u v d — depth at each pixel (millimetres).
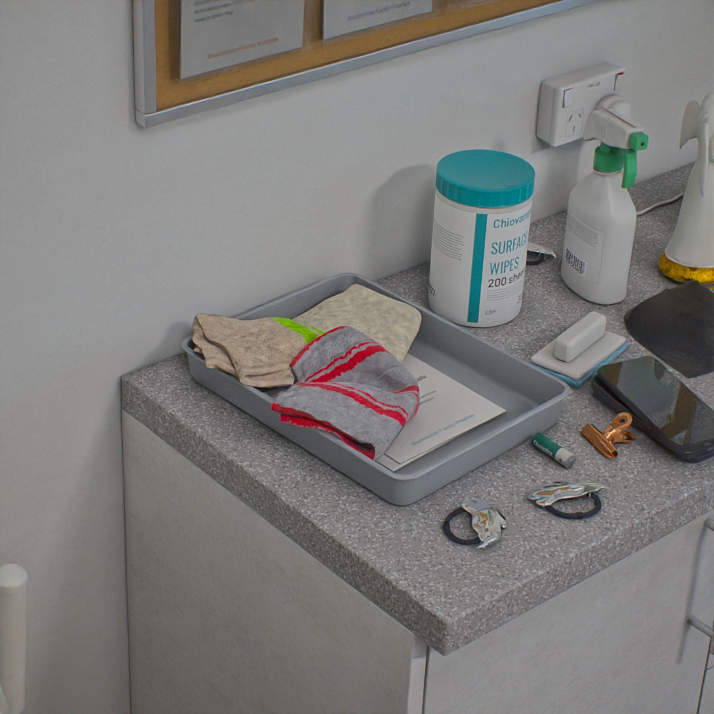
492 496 1672
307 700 1737
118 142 1703
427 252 2071
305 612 1688
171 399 1794
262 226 1877
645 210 2204
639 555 1758
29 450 1795
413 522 1631
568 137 2098
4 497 1799
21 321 1718
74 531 1885
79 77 1641
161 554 1882
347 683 1668
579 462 1726
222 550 1776
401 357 1835
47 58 1609
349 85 1874
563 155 2162
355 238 1980
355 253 1990
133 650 2009
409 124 1959
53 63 1616
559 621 1711
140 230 1768
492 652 1655
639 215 2200
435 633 1529
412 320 1874
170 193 1773
